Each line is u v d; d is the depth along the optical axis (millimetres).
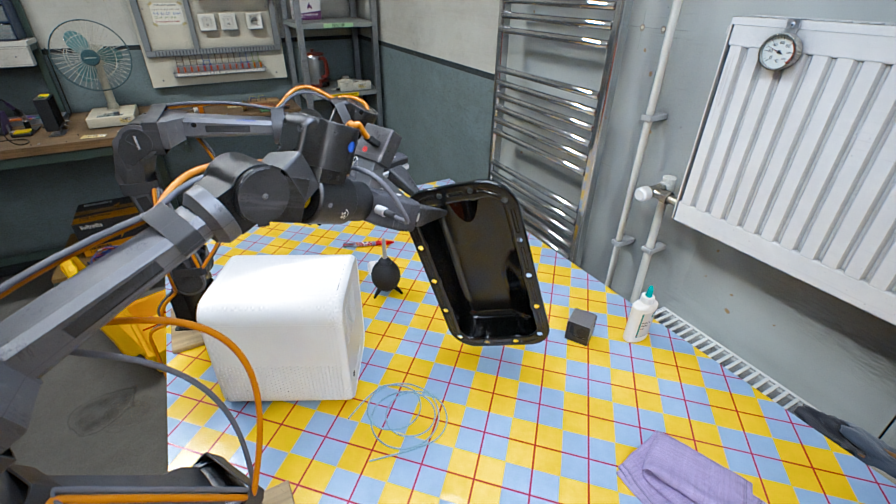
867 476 668
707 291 1076
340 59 2935
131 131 710
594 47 1091
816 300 870
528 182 1448
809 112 704
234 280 717
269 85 2808
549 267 1154
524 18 1284
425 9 2038
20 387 293
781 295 926
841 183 684
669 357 878
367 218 517
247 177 370
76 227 2310
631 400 788
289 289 696
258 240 1270
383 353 886
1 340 292
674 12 933
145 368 2001
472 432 731
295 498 637
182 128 742
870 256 673
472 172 1998
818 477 666
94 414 1788
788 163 748
